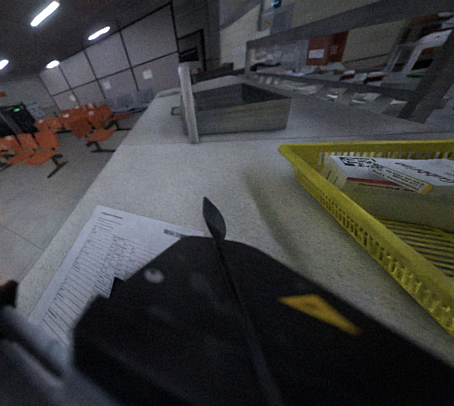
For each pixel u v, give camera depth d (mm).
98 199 373
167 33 3120
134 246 245
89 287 211
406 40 2250
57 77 5023
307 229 201
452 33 273
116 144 2693
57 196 1746
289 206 233
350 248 174
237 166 341
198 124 503
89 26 3351
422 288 122
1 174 2973
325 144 239
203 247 73
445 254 150
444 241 159
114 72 4106
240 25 2762
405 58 2163
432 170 150
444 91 304
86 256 252
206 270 56
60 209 1524
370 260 162
